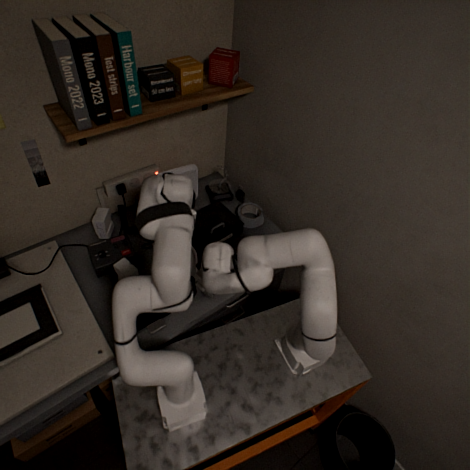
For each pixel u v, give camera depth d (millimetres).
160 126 1265
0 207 1077
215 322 1334
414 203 899
